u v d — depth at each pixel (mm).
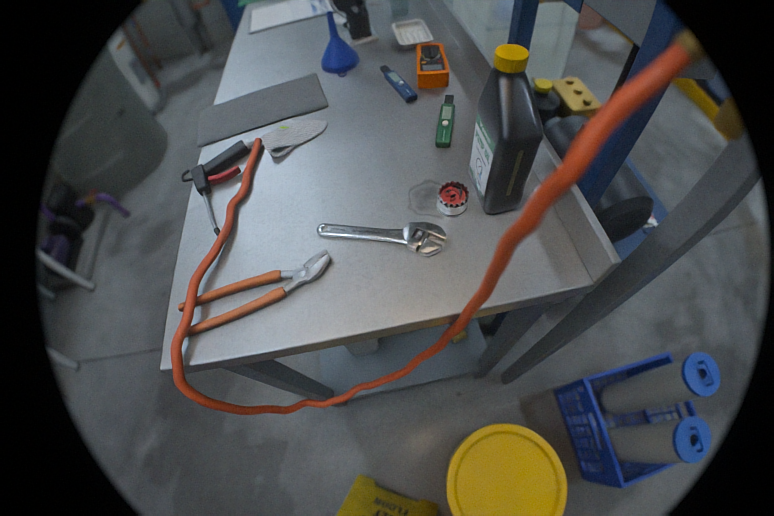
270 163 606
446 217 512
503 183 447
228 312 440
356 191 553
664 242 352
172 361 404
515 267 459
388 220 517
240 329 442
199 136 662
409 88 669
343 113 666
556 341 697
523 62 352
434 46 725
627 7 379
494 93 382
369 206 534
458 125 620
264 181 583
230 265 496
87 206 1748
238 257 503
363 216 525
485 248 478
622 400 998
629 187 705
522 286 443
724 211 272
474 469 775
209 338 438
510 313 657
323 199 550
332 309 447
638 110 391
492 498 738
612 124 172
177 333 412
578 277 443
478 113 433
